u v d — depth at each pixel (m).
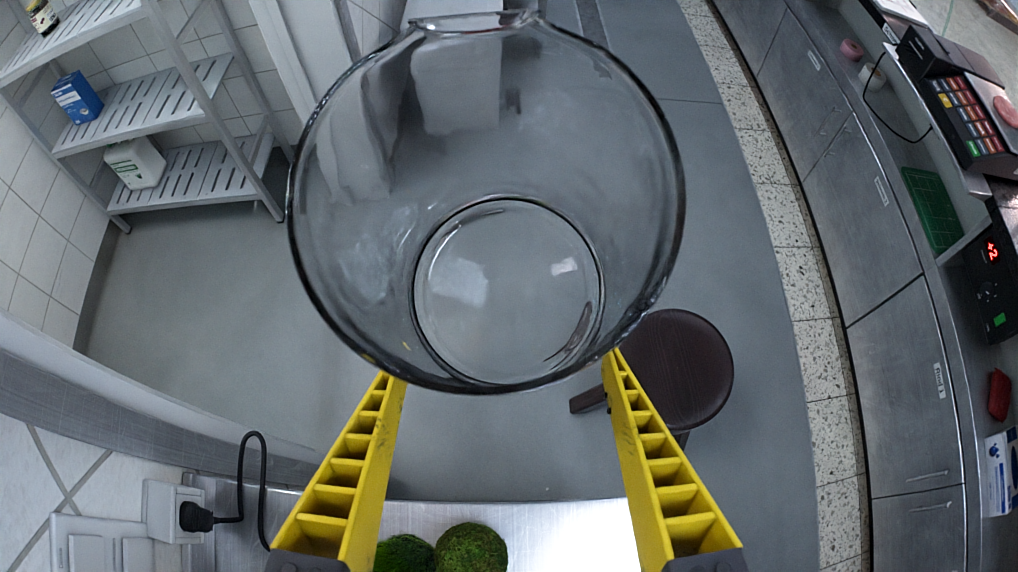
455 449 1.357
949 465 0.800
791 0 1.517
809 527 1.189
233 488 0.500
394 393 0.169
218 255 1.655
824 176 1.501
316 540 0.115
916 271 1.029
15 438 0.209
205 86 1.222
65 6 0.920
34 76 1.037
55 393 0.262
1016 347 0.760
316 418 1.390
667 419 1.021
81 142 1.164
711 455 1.328
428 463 1.336
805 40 1.482
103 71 1.228
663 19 2.292
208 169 1.600
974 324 0.864
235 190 1.548
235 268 1.629
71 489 0.263
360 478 0.126
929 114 0.801
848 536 1.153
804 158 1.628
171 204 1.550
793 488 1.256
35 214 1.153
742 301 1.559
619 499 0.505
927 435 0.917
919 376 0.991
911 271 1.052
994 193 0.699
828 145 1.454
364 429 0.155
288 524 0.107
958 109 0.727
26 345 0.242
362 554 0.114
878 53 1.311
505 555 0.435
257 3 0.922
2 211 0.969
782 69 1.696
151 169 1.512
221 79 1.237
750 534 1.201
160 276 1.615
